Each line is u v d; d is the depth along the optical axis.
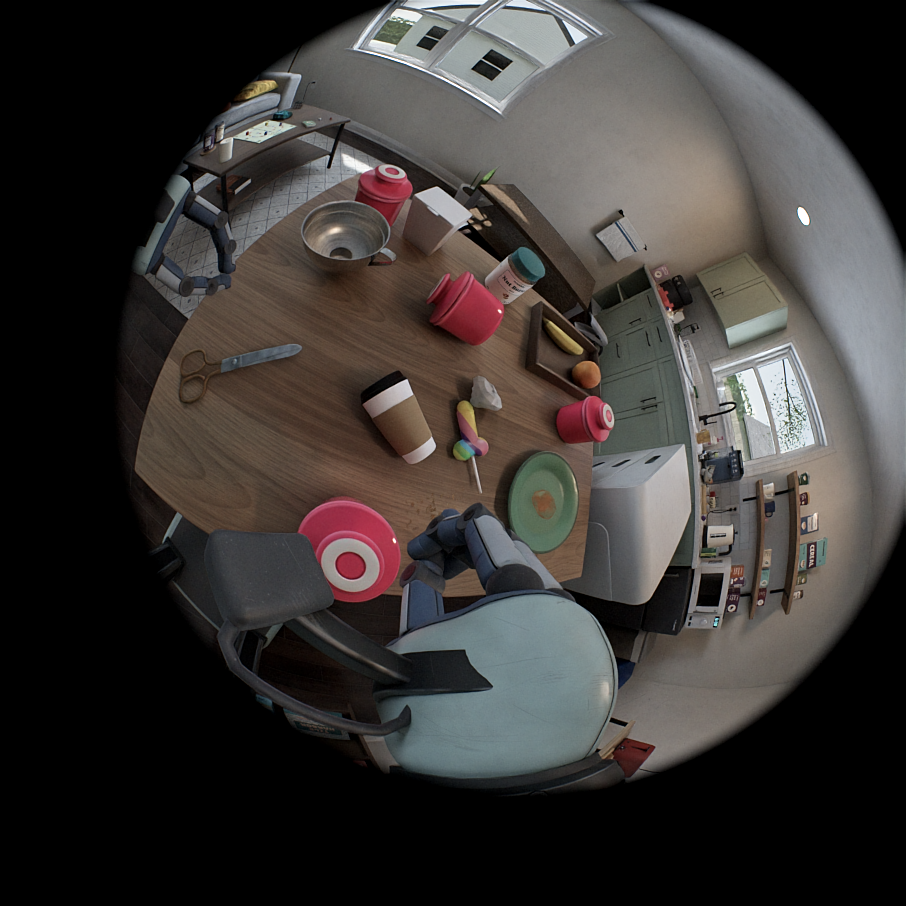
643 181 1.362
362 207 0.231
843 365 0.621
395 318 0.319
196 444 0.085
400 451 0.247
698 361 1.891
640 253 2.033
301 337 0.215
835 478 0.528
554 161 1.392
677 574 0.910
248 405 0.152
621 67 0.462
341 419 0.236
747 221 1.224
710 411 1.638
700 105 0.503
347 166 0.930
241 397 0.146
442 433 0.328
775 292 1.120
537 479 0.422
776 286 1.306
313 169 0.732
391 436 0.239
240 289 0.148
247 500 0.123
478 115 1.038
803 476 0.718
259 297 0.171
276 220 0.603
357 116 0.816
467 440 0.333
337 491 0.208
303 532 0.116
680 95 0.507
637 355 1.840
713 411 1.623
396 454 0.274
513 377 0.459
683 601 0.790
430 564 0.107
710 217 1.400
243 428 0.142
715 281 1.674
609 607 1.086
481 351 0.421
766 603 0.536
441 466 0.312
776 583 0.572
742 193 1.017
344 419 0.238
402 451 0.246
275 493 0.153
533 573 0.059
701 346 1.911
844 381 0.619
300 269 0.218
